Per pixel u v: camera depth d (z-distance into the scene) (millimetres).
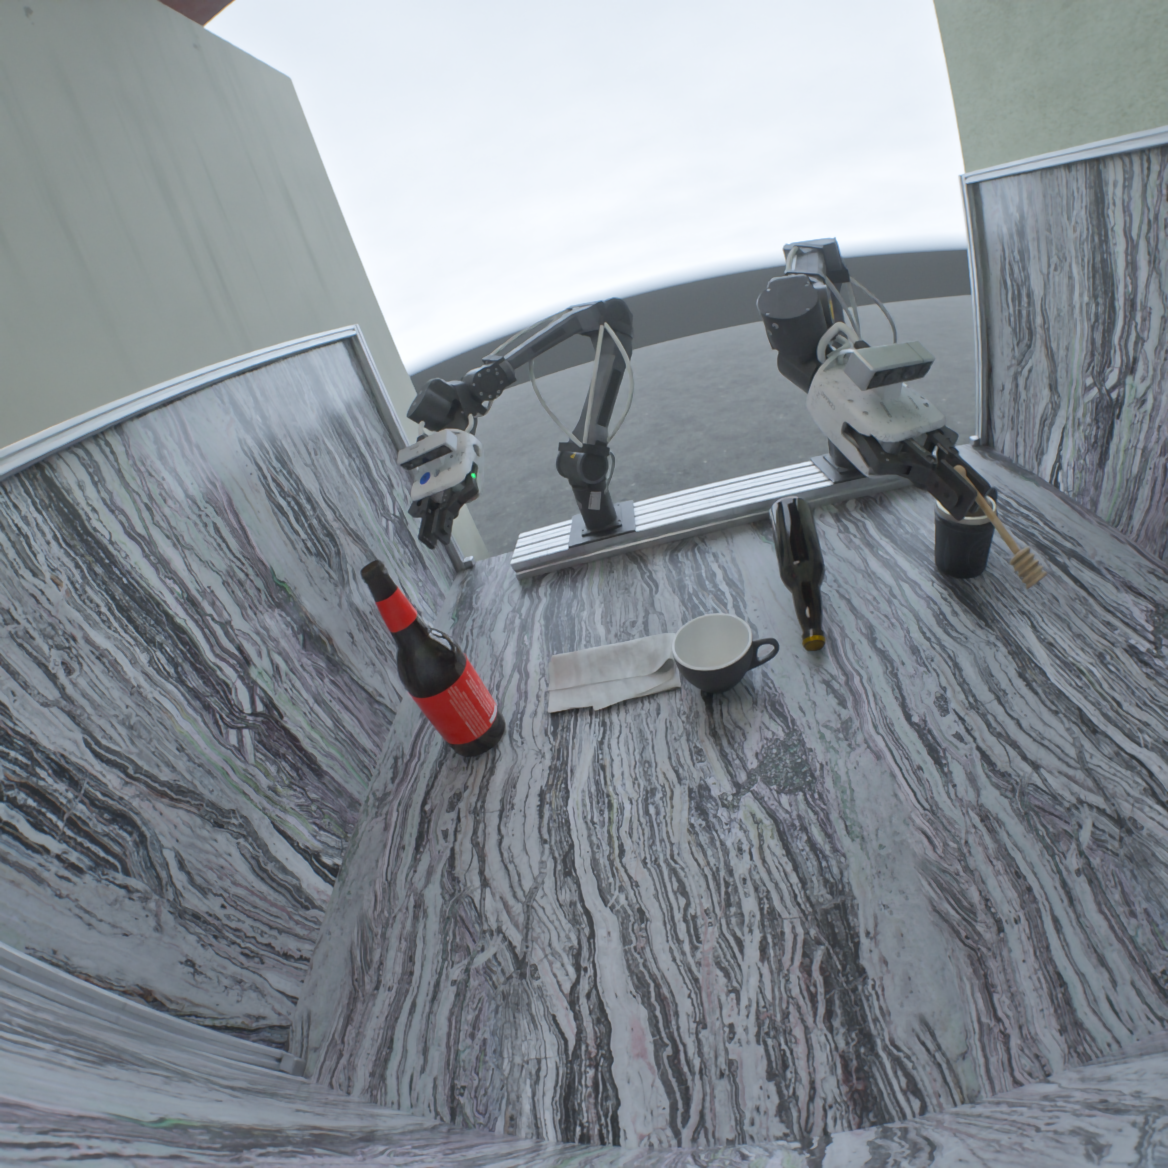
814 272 453
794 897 345
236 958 312
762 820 420
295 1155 99
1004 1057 170
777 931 326
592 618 778
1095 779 285
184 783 339
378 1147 140
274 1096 177
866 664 523
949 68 843
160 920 259
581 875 432
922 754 403
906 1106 175
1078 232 376
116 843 250
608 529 905
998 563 556
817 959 292
